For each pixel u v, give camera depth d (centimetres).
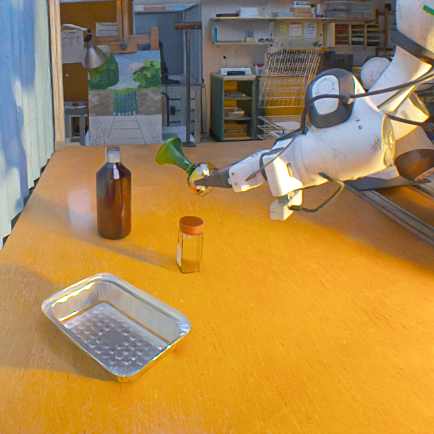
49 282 71.3
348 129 46.2
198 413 38.6
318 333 48.9
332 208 91.7
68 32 310.7
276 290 62.1
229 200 105.3
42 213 103.8
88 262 78.3
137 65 229.3
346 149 45.4
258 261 72.7
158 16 463.1
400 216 76.6
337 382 39.4
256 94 311.6
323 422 34.7
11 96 101.2
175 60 467.3
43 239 89.1
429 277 56.1
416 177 64.3
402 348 42.8
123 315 60.3
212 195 109.9
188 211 100.5
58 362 49.8
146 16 464.9
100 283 65.2
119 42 226.9
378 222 79.6
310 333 49.3
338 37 472.6
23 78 119.4
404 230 73.5
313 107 51.4
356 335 46.6
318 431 33.8
